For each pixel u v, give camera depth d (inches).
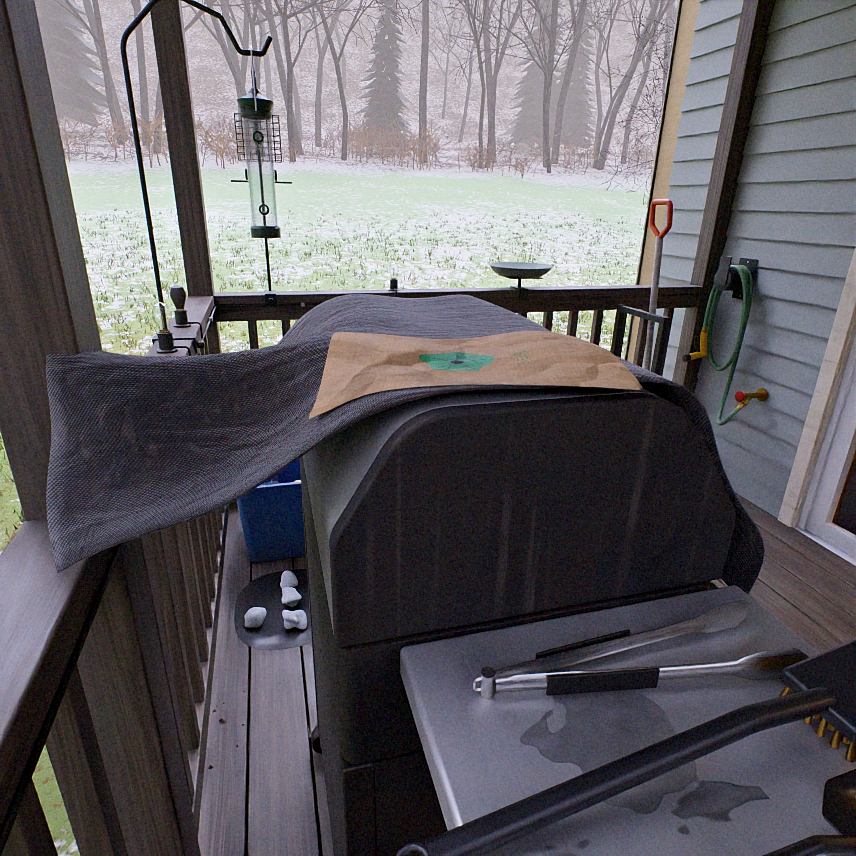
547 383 20.07
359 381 21.75
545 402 20.07
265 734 56.20
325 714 36.70
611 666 20.78
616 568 23.49
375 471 18.94
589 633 22.37
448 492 19.89
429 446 19.02
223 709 58.85
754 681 20.27
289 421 23.37
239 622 71.00
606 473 21.52
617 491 22.00
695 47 107.65
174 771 33.83
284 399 24.24
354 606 20.56
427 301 39.49
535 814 14.76
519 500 20.86
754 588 79.64
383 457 18.86
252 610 70.42
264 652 66.39
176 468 22.41
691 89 109.72
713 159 105.93
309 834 47.40
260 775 52.18
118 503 21.55
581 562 22.83
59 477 21.90
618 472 21.66
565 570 22.75
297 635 69.09
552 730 18.19
